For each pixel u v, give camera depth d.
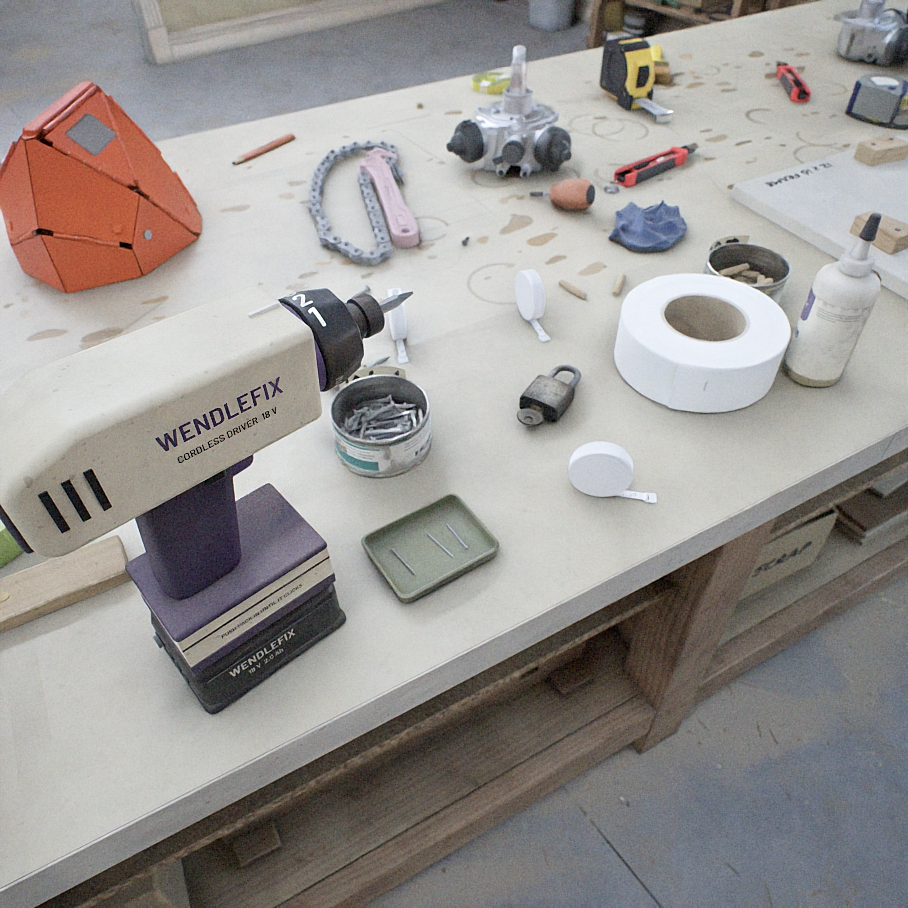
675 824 1.241
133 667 0.513
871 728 1.351
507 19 4.419
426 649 0.520
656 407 0.695
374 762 1.121
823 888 1.171
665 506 0.609
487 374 0.732
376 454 0.615
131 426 0.332
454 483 0.630
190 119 3.408
